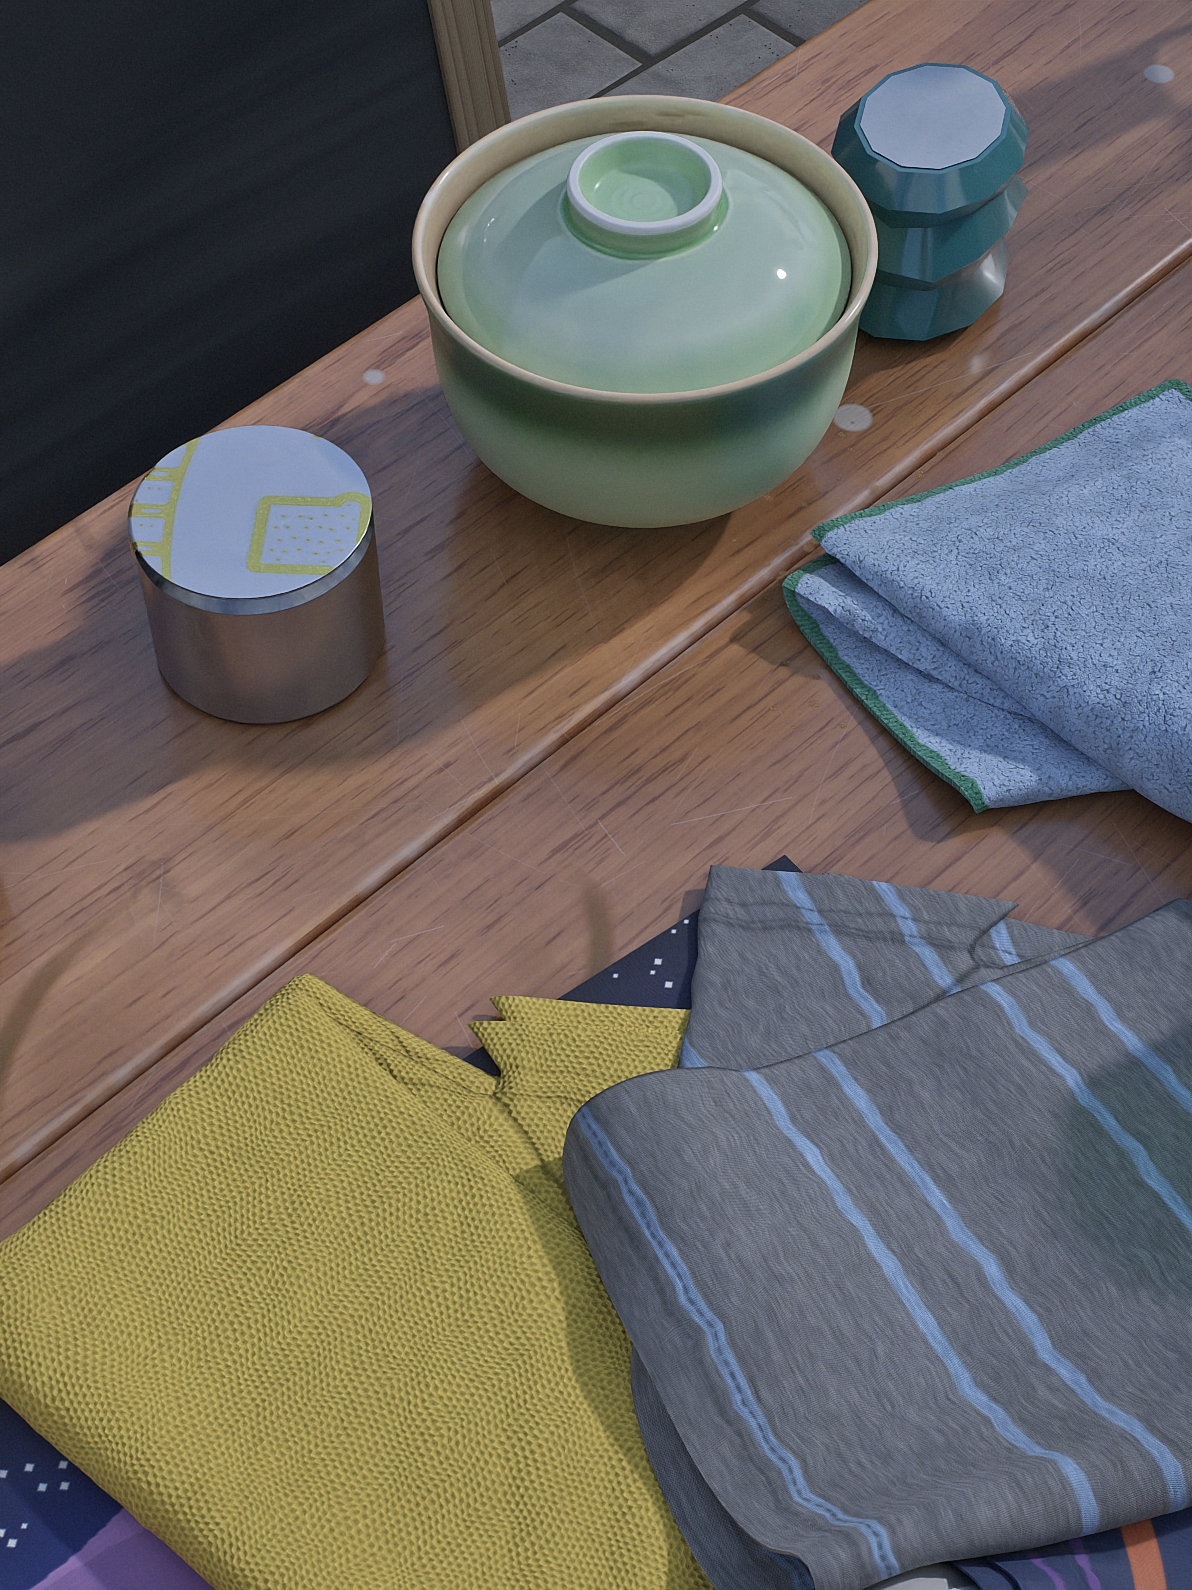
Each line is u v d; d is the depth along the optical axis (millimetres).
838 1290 553
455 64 1529
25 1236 569
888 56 849
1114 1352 550
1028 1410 540
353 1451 539
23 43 1350
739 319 656
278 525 651
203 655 656
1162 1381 542
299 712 672
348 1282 563
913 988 614
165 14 1396
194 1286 563
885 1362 546
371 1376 550
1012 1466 518
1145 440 726
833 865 646
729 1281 546
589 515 686
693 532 717
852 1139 584
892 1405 540
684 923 632
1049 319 770
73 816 657
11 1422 553
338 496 657
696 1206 556
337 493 658
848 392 751
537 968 628
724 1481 526
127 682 685
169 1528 528
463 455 736
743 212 670
